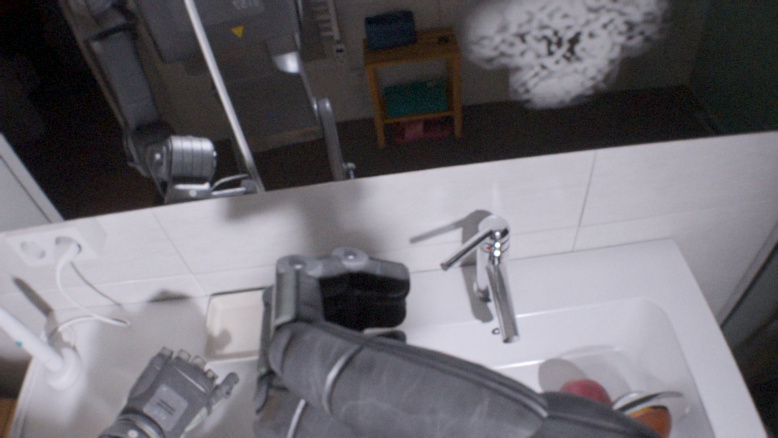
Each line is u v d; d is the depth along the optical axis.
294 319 0.127
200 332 0.749
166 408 0.467
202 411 0.513
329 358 0.112
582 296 0.712
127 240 0.692
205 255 0.724
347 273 0.164
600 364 0.752
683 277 0.707
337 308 0.181
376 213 0.681
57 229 0.604
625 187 0.672
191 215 0.661
